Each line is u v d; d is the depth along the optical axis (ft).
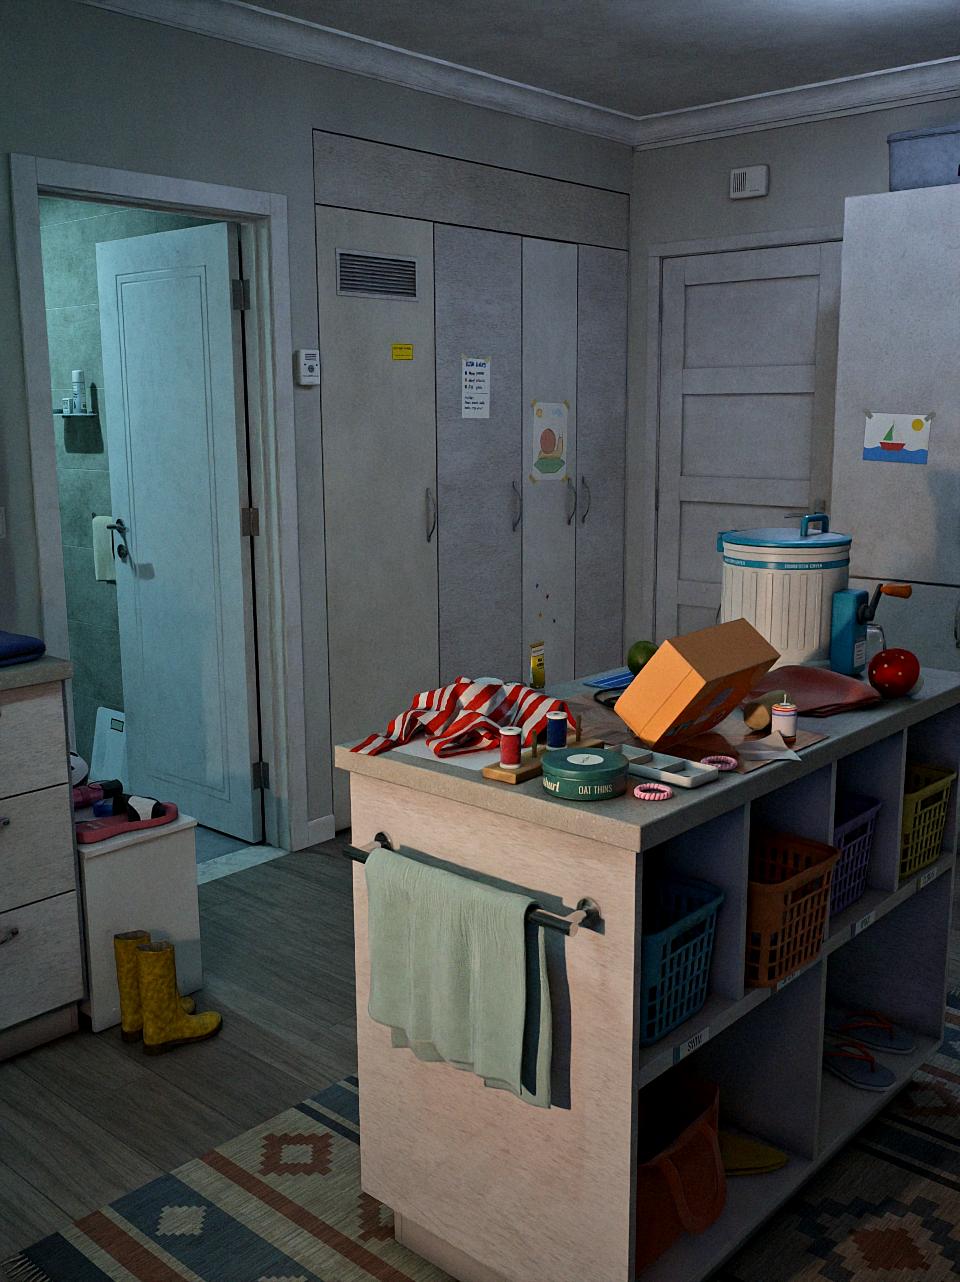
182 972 10.117
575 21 12.065
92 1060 9.191
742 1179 7.123
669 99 15.175
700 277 16.152
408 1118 6.763
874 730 7.035
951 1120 8.323
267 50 11.998
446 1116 6.547
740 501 16.227
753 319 15.778
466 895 5.821
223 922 11.639
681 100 15.229
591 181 15.980
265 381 12.611
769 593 8.090
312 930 11.448
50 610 10.970
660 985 5.840
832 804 6.899
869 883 7.828
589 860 5.626
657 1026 5.895
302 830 13.521
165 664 14.274
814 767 6.516
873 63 13.627
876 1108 7.928
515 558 15.747
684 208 16.156
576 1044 5.843
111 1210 7.448
